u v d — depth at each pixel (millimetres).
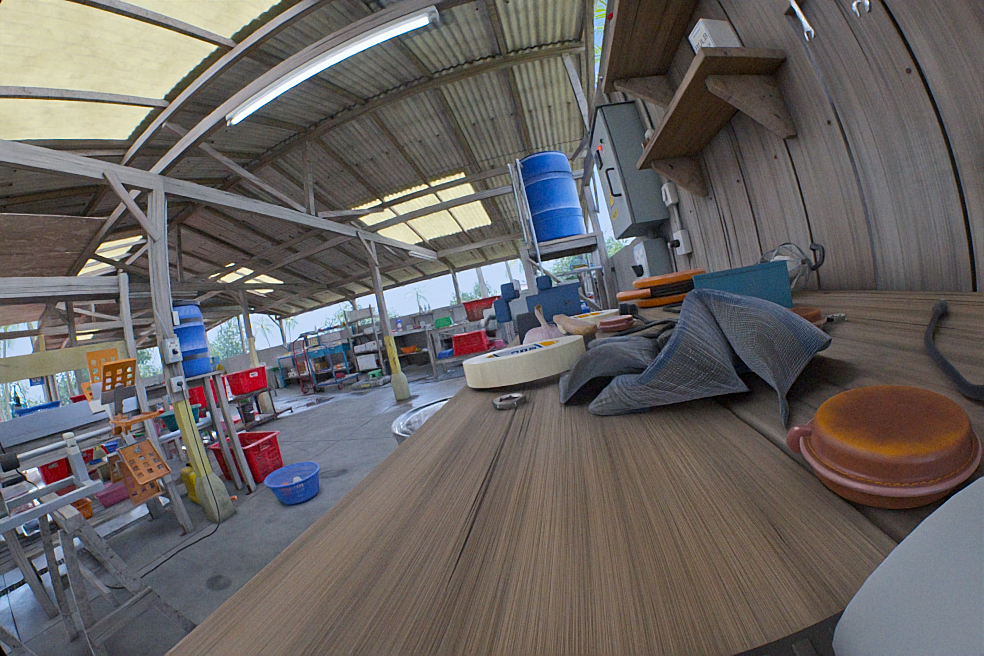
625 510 106
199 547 1180
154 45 875
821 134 367
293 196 4186
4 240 825
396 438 933
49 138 792
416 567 94
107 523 1210
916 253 246
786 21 317
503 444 194
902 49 154
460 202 4114
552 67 2928
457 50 2469
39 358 693
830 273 446
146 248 3753
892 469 50
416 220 5724
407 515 130
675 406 188
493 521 117
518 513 120
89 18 439
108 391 742
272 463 2261
